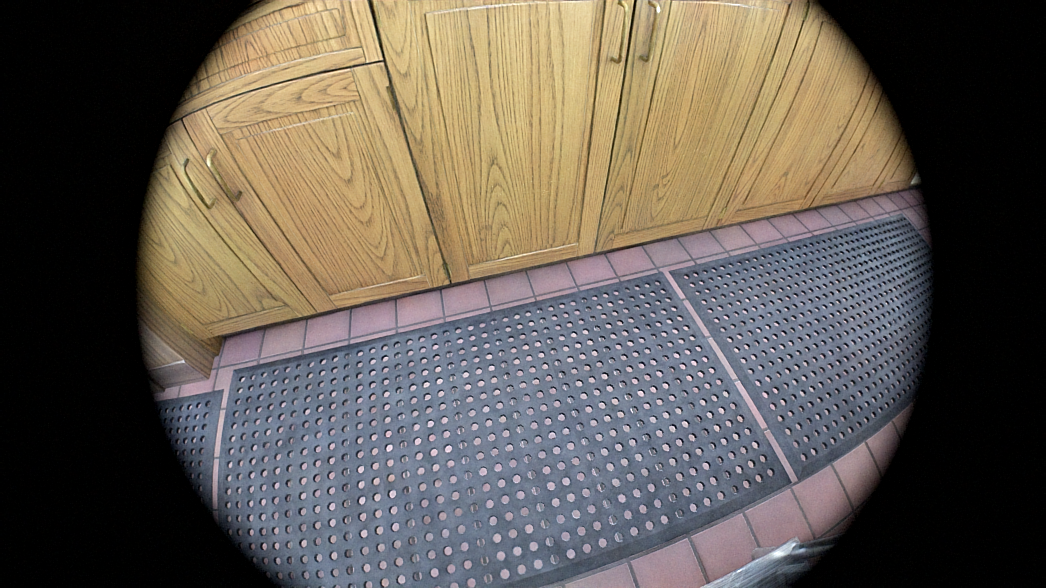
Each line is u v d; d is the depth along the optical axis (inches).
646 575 27.66
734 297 46.39
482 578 27.50
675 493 31.66
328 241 33.79
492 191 34.88
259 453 33.61
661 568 27.95
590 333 43.14
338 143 26.93
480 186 34.05
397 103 26.64
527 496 31.87
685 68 29.95
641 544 29.12
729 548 28.54
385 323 44.78
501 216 37.66
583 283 48.69
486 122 29.29
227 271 32.52
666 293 46.96
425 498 31.80
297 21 19.63
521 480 32.79
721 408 37.21
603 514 30.75
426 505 31.60
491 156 31.90
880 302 45.32
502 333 43.25
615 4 24.38
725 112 34.82
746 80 32.33
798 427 35.34
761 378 38.87
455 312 45.78
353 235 34.16
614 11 24.78
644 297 47.04
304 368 40.21
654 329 43.40
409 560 28.24
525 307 45.81
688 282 48.14
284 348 42.33
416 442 35.40
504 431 36.16
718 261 50.81
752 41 29.11
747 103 34.56
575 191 37.84
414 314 45.65
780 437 34.60
